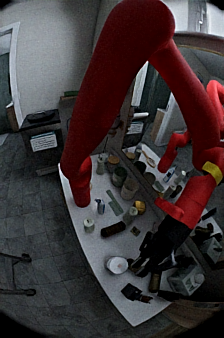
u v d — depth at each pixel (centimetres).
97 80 13.1
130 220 49.0
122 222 47.5
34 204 119.0
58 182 152.1
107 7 31.3
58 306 33.0
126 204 59.9
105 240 43.9
